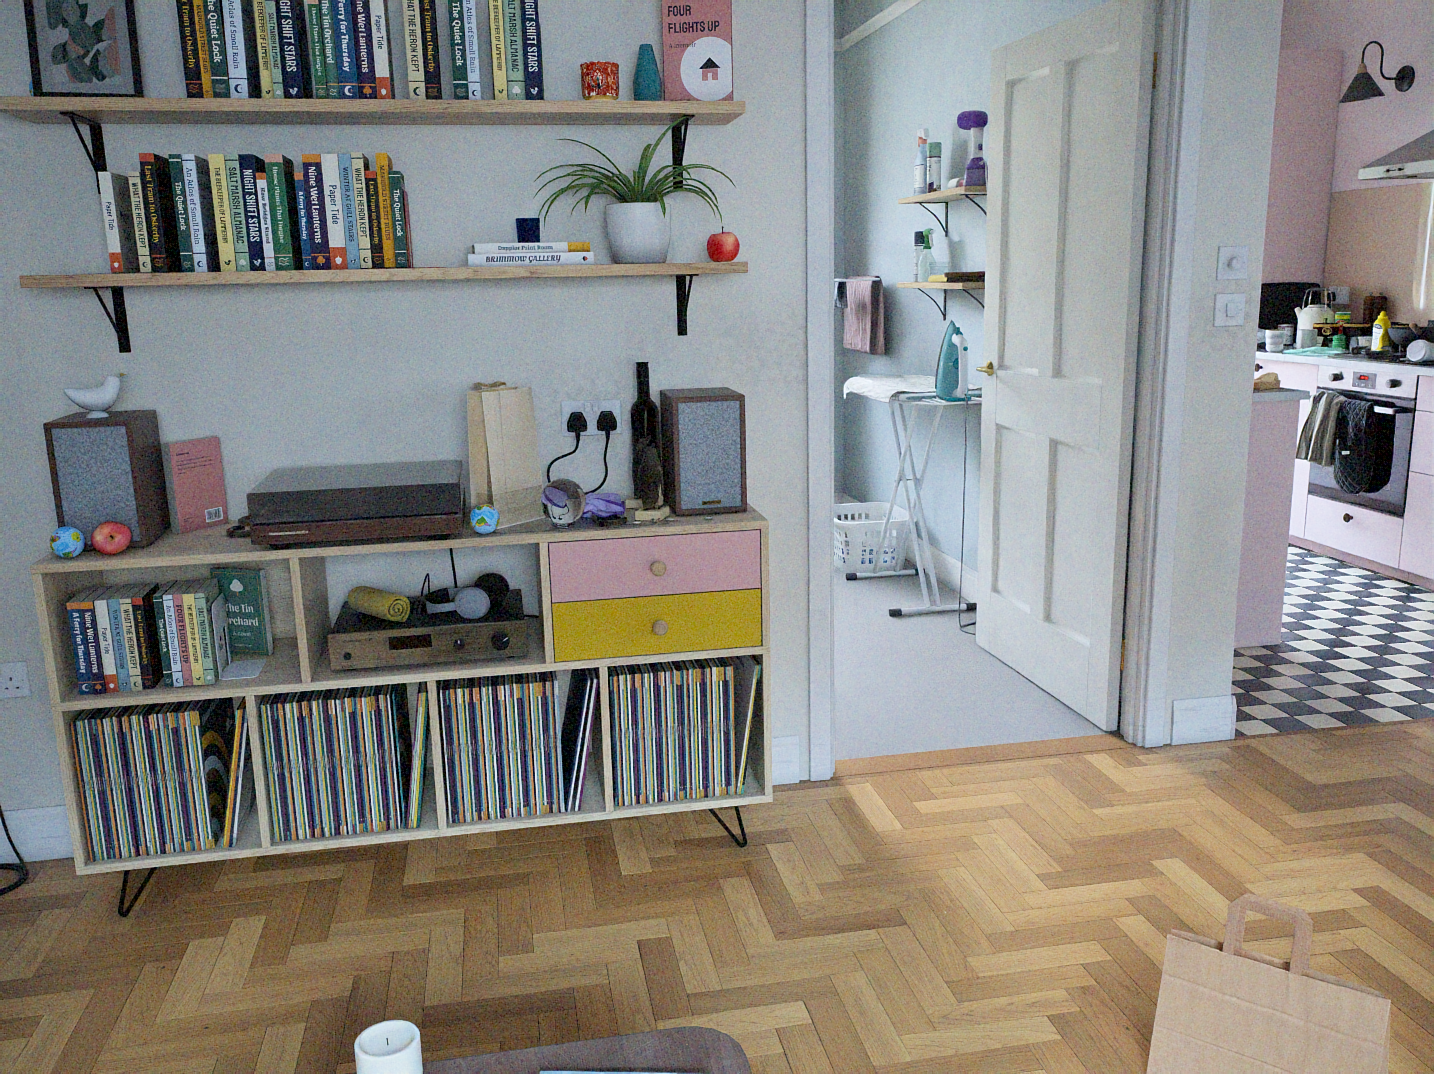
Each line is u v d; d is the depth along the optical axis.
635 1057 1.443
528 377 2.872
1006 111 3.839
